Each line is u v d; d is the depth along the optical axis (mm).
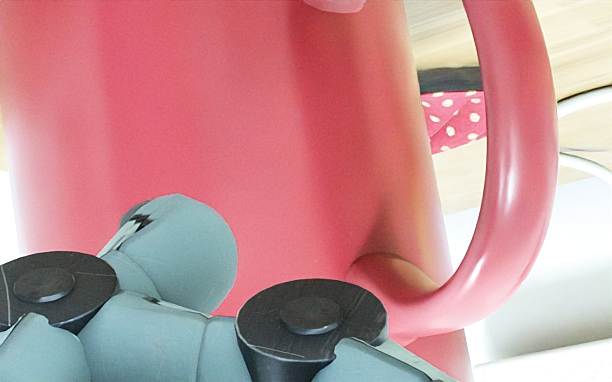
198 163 230
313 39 240
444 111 397
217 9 236
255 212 229
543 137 210
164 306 149
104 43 238
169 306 153
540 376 602
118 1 238
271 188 230
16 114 252
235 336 145
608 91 447
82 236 236
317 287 151
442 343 242
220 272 169
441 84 412
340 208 234
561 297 631
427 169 256
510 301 644
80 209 237
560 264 633
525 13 213
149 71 234
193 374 145
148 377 146
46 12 245
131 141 233
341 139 238
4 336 146
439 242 252
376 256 234
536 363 603
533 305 638
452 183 571
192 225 168
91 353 147
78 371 146
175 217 168
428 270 245
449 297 214
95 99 237
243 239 228
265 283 227
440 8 340
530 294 639
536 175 209
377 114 245
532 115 209
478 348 650
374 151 241
